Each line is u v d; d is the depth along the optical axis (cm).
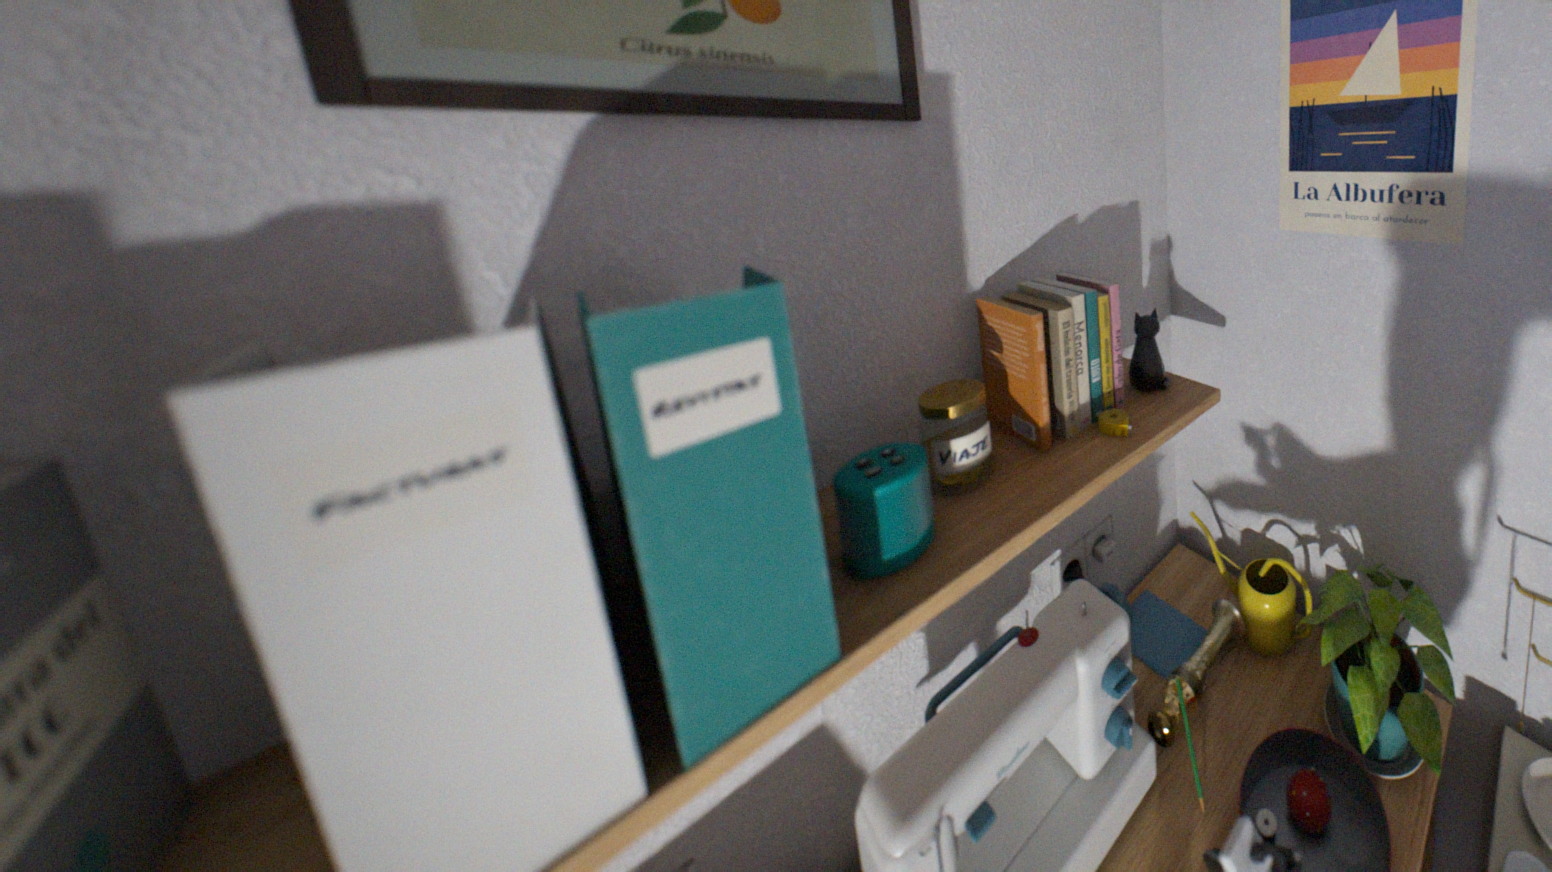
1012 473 61.6
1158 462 112.4
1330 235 86.3
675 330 30.6
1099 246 93.1
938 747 55.3
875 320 63.3
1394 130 77.4
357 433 22.7
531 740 27.4
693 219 49.4
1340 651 70.3
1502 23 67.2
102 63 29.1
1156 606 100.9
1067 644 66.5
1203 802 70.1
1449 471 79.4
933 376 69.8
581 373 44.4
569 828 28.8
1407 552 85.5
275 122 33.1
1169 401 78.1
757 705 35.3
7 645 23.9
